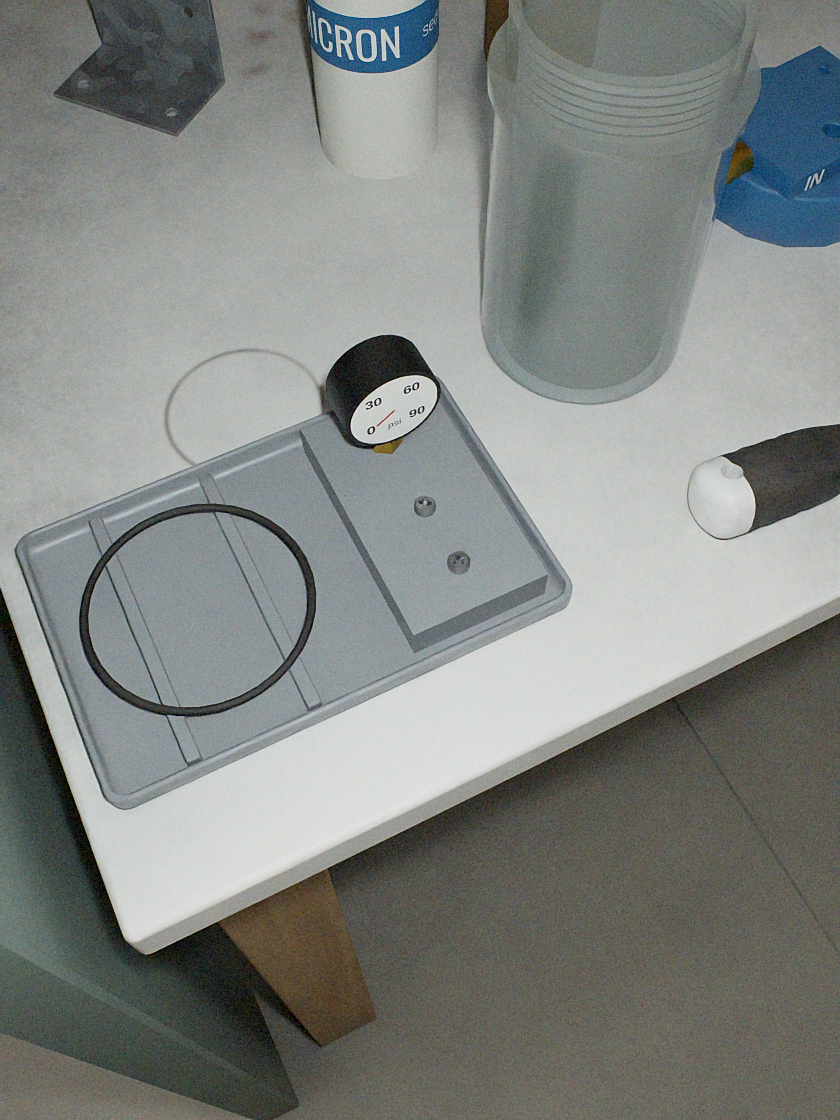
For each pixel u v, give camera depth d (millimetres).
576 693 440
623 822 1221
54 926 403
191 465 497
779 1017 1117
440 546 451
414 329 535
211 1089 747
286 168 593
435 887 1188
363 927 1168
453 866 1199
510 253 559
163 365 526
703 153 558
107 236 569
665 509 482
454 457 473
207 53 613
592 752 1261
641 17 656
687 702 1290
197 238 567
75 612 457
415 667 434
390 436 456
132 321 540
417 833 1218
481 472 469
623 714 452
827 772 1245
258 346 531
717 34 647
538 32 593
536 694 440
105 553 459
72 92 623
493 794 1239
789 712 1282
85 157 600
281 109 617
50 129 612
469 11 660
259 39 649
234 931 601
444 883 1190
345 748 430
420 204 578
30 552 470
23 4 671
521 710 437
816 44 642
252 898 419
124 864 408
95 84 626
